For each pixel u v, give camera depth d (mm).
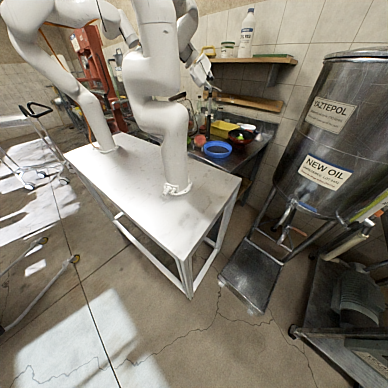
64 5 444
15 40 429
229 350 769
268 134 1063
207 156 784
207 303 947
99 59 1162
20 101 3200
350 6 526
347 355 625
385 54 291
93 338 794
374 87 332
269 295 876
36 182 1958
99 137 744
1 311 856
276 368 707
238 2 779
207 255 1204
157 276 1075
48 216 1491
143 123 385
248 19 706
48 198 1706
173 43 258
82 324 840
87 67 1216
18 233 1319
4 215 1488
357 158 424
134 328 839
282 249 1235
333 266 957
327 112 448
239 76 1007
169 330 837
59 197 1722
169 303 945
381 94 326
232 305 936
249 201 1596
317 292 841
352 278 757
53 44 3165
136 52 288
